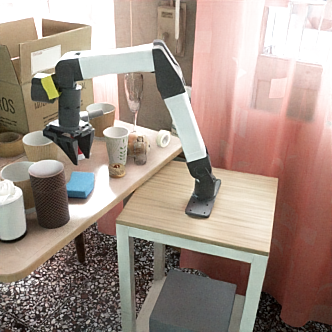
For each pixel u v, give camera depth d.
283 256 1.582
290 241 1.513
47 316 1.641
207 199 1.144
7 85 1.261
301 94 1.430
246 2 1.180
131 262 1.169
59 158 1.283
